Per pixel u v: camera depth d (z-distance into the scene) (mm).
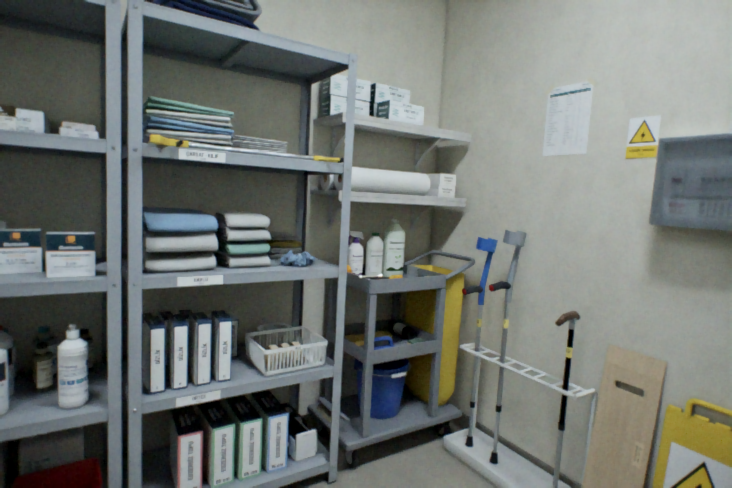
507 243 2041
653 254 1623
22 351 1645
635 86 1671
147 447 1922
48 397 1469
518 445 2137
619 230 1726
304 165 1684
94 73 1666
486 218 2293
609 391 1730
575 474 1890
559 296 1946
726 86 1435
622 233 1716
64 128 1462
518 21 2114
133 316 1422
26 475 1491
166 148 1420
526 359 2094
